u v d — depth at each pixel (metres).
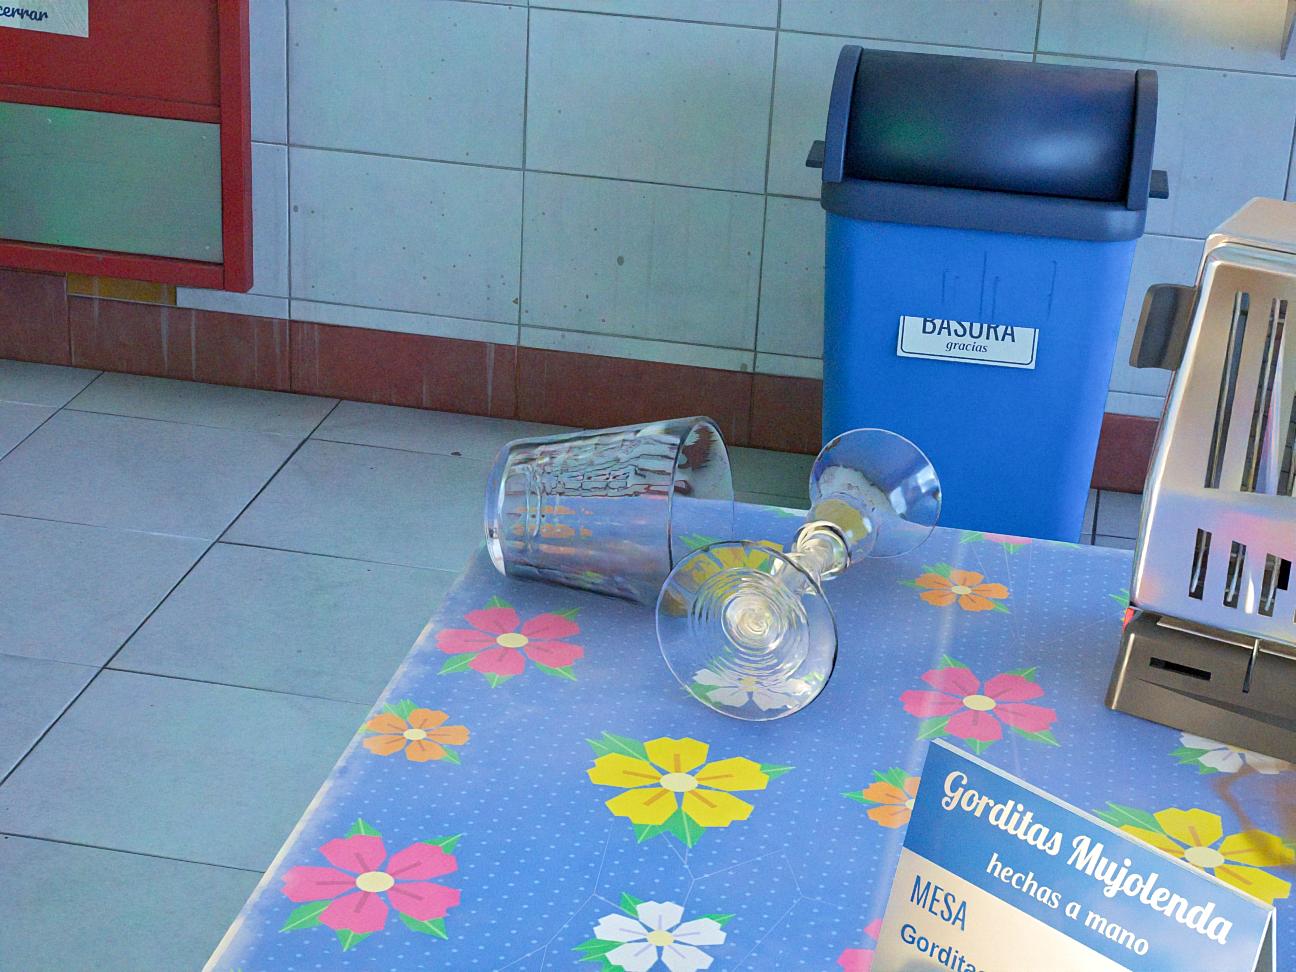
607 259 3.180
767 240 3.130
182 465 3.096
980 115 2.721
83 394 3.295
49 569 2.810
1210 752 0.977
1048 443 2.821
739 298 3.165
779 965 0.830
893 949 0.679
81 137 3.176
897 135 2.728
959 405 2.819
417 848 0.885
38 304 3.360
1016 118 2.717
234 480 3.061
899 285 2.770
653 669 1.019
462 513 3.005
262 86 3.183
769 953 0.836
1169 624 0.995
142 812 2.345
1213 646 0.985
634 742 0.962
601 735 0.966
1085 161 2.703
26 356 3.393
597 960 0.827
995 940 0.655
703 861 0.886
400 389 3.304
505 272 3.214
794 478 3.150
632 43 3.069
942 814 0.667
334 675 2.611
